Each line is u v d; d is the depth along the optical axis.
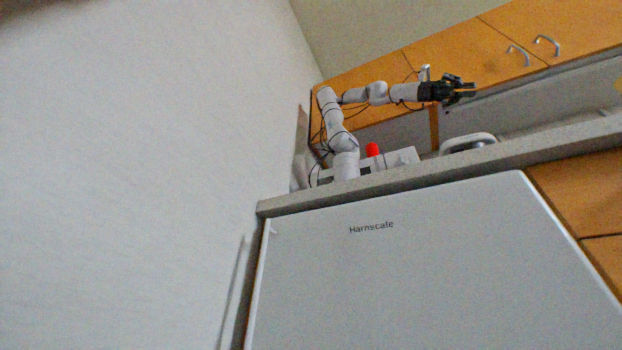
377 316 0.341
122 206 0.327
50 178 0.263
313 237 0.480
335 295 0.388
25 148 0.250
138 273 0.323
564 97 0.864
